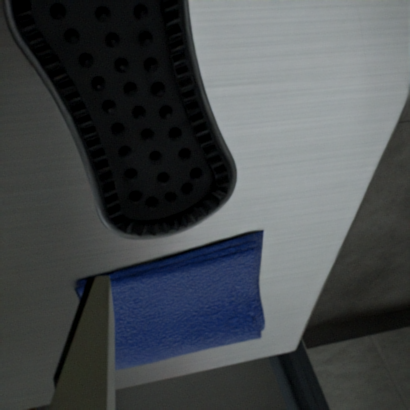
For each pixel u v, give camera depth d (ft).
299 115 1.277
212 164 0.947
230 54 1.100
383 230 7.581
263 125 1.269
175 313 1.712
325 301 8.665
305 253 1.723
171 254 1.536
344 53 1.178
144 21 0.869
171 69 0.902
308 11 1.076
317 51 1.154
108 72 0.885
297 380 8.660
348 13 1.105
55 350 1.741
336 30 1.128
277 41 1.108
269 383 8.900
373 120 1.358
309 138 1.343
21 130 1.098
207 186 0.982
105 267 1.498
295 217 1.568
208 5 1.009
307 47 1.140
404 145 6.342
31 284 1.465
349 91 1.264
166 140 0.940
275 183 1.433
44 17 0.840
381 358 9.035
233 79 1.148
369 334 9.288
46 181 1.214
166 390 8.642
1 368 1.732
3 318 1.542
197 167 0.967
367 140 1.407
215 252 1.555
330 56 1.174
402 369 8.947
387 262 8.283
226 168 0.960
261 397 8.735
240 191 1.418
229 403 8.616
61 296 1.540
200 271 1.593
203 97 0.932
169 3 0.856
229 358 2.131
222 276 1.644
